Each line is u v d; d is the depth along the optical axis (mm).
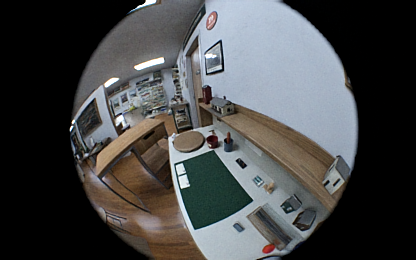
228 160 578
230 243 141
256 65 334
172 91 4772
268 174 427
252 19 166
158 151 1219
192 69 1609
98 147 750
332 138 101
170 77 4312
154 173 862
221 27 363
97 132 860
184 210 296
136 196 805
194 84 1757
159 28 592
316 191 77
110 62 539
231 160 576
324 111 126
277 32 136
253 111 439
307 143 202
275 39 170
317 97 140
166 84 4398
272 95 328
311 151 185
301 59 133
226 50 460
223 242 149
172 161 585
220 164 551
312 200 124
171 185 1166
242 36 295
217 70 629
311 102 171
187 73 1677
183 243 365
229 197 356
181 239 418
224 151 656
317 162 148
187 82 1829
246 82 442
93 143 747
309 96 171
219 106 515
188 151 676
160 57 2065
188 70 1652
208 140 721
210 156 618
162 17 334
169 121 3437
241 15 183
